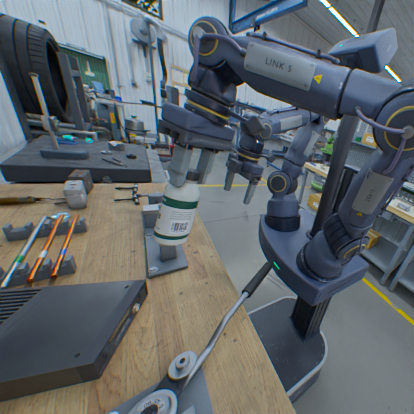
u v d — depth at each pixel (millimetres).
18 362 272
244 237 2094
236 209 2615
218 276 553
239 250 1883
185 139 261
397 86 229
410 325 1601
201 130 279
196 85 261
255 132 299
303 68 238
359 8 4448
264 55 242
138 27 3510
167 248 526
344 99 238
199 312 447
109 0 3368
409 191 1992
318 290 511
